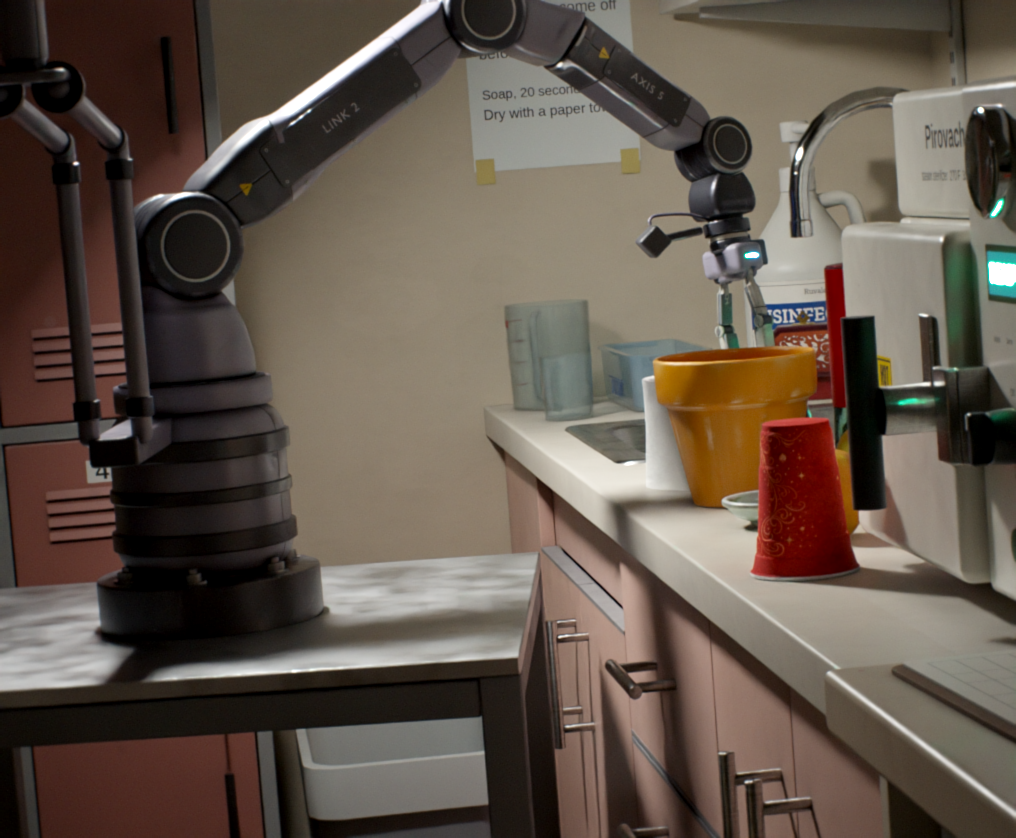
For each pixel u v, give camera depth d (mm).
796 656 1743
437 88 3522
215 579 2458
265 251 3513
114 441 2259
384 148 3520
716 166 2668
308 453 3541
